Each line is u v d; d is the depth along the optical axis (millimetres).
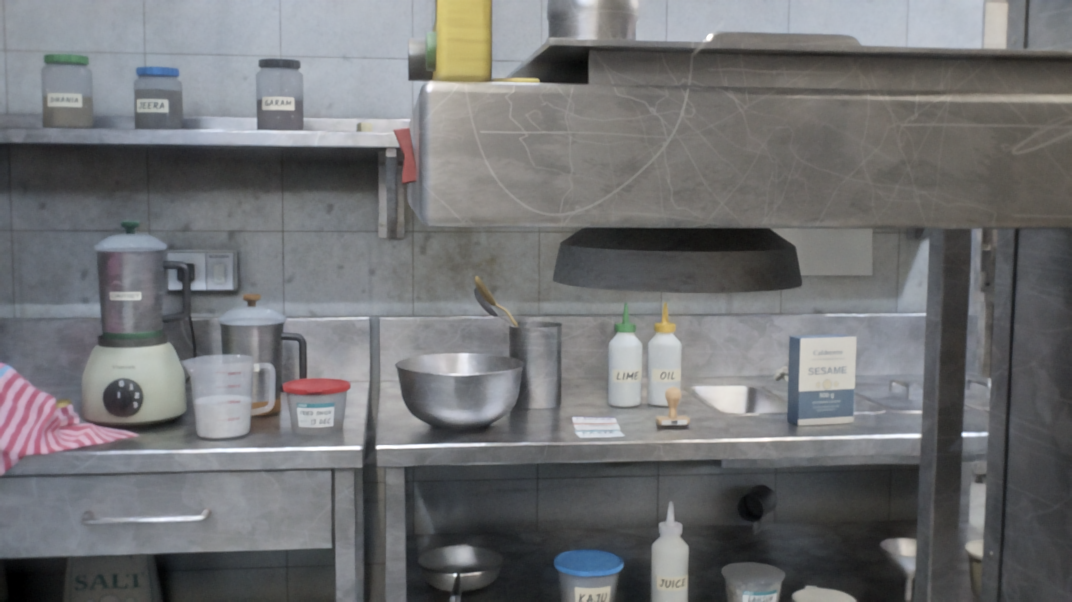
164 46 2595
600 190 559
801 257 2822
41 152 2584
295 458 2029
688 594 2358
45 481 1995
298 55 2633
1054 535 963
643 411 2372
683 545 2238
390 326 2687
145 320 2192
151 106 2393
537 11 2690
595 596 2197
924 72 594
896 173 577
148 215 2625
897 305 2868
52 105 2353
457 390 2102
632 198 561
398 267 2707
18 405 2039
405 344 2696
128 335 2183
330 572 2755
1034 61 601
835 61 588
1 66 2557
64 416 2193
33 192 2590
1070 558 940
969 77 598
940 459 1014
